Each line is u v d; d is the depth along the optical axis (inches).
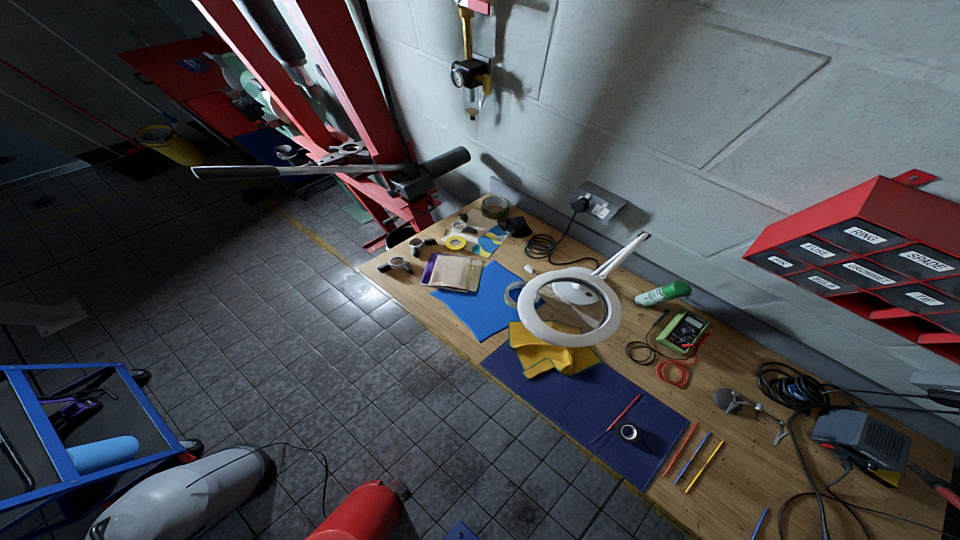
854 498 24.44
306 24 17.27
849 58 12.32
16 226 72.98
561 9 17.55
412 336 63.39
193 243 73.15
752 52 13.94
